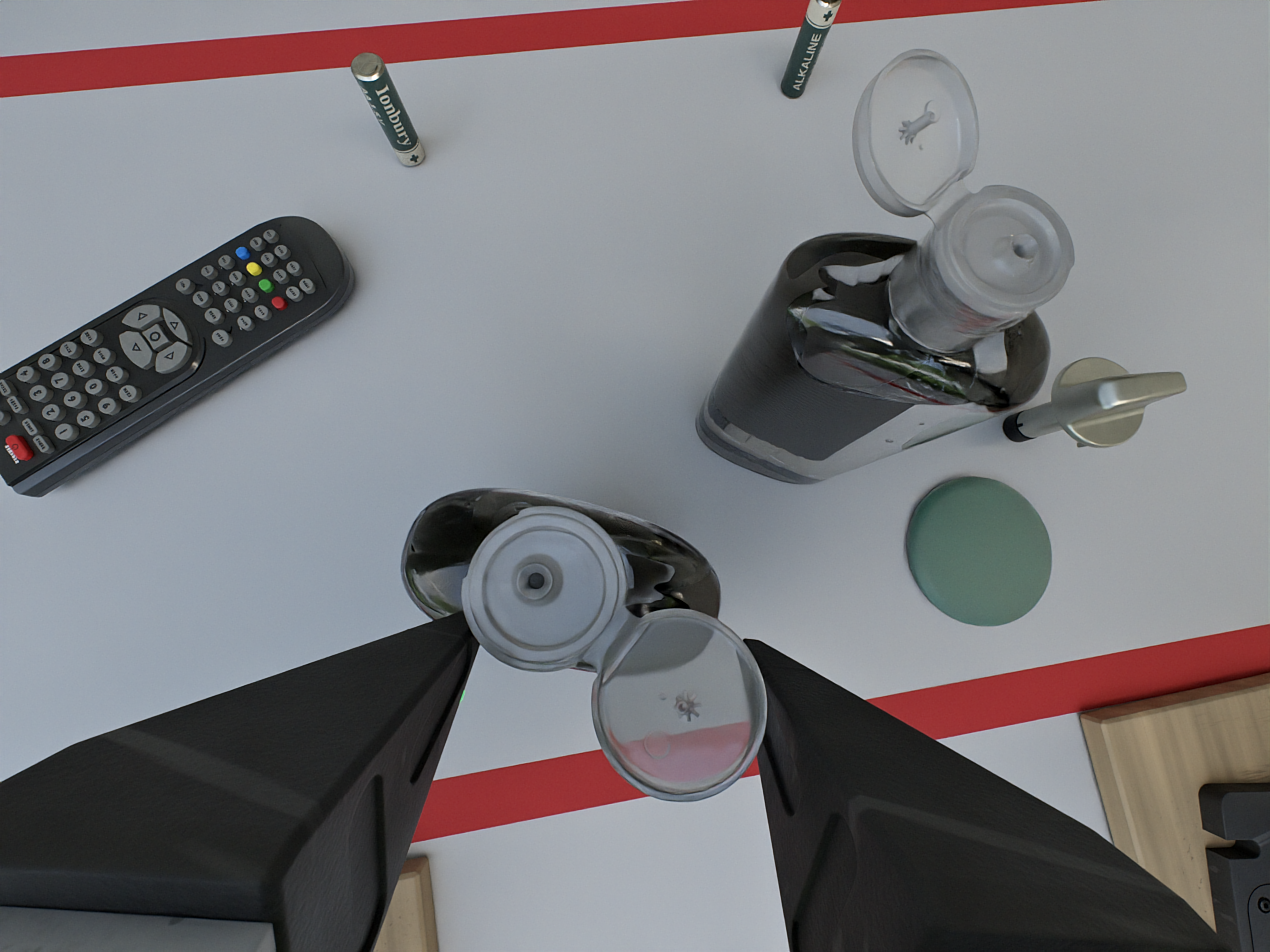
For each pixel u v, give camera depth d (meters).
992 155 0.288
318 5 0.274
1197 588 0.259
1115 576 0.257
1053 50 0.301
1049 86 0.297
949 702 0.243
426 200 0.262
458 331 0.253
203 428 0.239
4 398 0.217
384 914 0.059
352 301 0.252
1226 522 0.265
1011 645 0.249
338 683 0.062
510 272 0.259
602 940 0.219
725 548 0.246
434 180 0.264
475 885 0.219
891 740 0.066
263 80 0.266
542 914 0.219
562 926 0.219
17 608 0.223
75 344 0.220
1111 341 0.276
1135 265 0.284
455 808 0.222
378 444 0.243
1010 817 0.053
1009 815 0.053
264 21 0.271
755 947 0.222
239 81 0.265
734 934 0.223
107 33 0.264
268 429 0.240
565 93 0.276
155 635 0.225
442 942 0.215
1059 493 0.262
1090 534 0.260
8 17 0.261
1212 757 0.233
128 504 0.232
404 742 0.059
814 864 0.059
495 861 0.221
